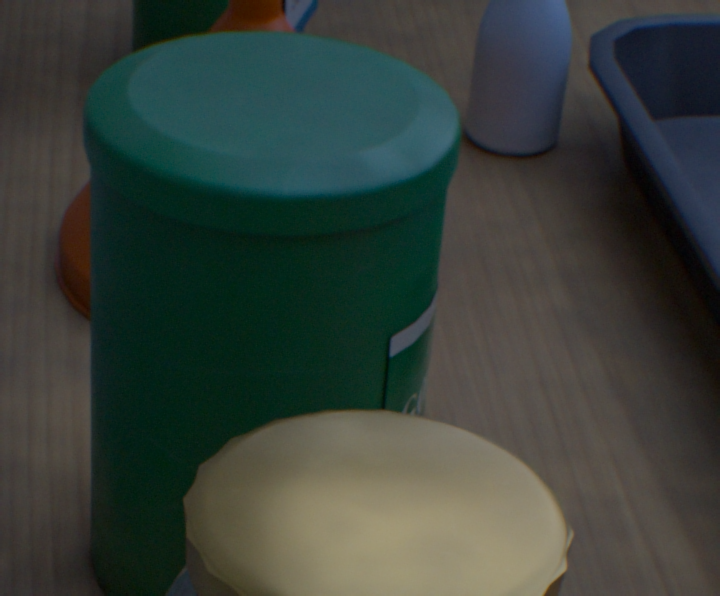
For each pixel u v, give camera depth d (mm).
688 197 731
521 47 822
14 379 701
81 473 659
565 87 845
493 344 733
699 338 743
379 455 434
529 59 824
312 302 520
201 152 507
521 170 843
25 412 685
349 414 446
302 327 524
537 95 834
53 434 676
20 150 836
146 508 570
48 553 625
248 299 518
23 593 609
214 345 528
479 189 828
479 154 853
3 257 767
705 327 749
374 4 973
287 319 522
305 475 427
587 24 966
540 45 822
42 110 867
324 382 536
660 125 867
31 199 804
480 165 845
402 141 518
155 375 543
